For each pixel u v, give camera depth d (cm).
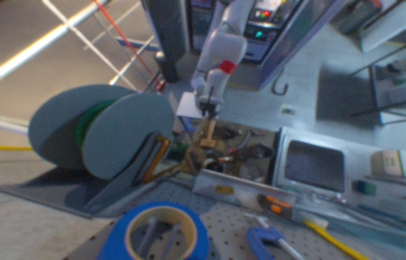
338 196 58.5
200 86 61.9
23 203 15.8
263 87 178.2
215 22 36.5
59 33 72.6
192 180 51.5
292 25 133.0
